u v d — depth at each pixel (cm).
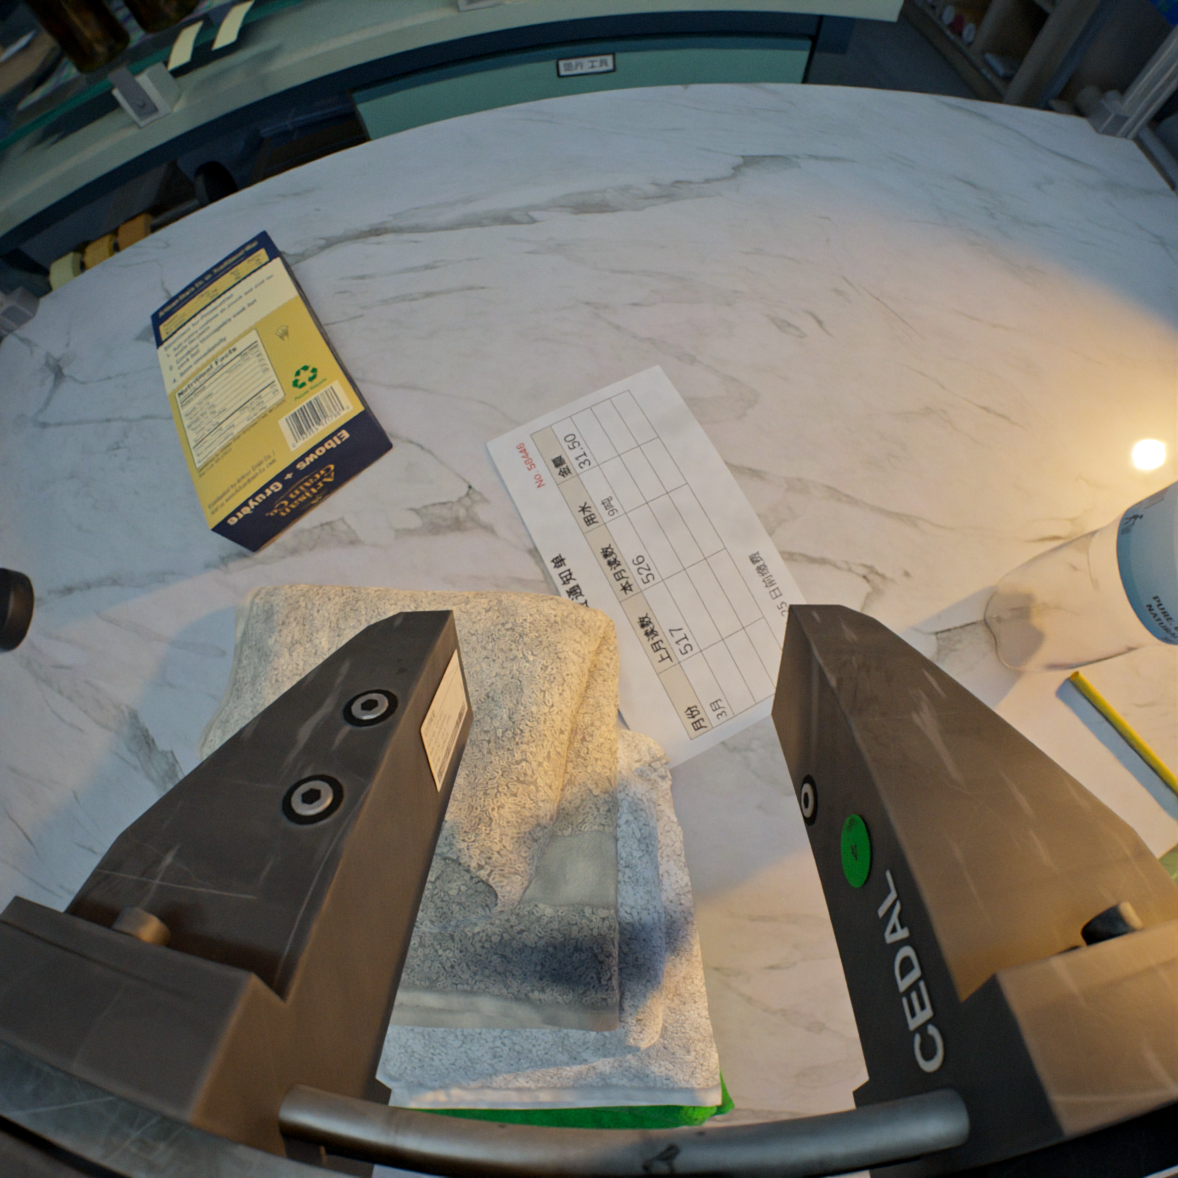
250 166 135.8
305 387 25.5
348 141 96.6
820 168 32.7
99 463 31.7
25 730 28.1
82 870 25.9
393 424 29.9
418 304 31.6
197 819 5.5
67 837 26.4
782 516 27.6
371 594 24.9
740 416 28.7
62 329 35.7
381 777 6.5
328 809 5.8
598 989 15.2
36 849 26.4
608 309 30.6
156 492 30.6
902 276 30.3
